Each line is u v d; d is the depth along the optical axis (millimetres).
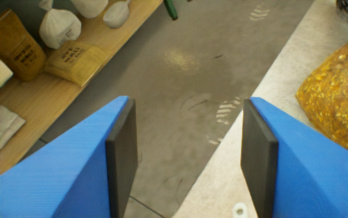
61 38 2092
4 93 2079
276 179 72
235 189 433
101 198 67
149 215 1476
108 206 74
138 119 1841
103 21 2198
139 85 2003
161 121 1777
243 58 1852
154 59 2100
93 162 61
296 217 59
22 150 1712
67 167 55
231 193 432
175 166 1582
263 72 1746
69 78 1852
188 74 1920
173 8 2218
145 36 2276
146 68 2074
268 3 2058
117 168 73
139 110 1879
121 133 78
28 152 1975
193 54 2008
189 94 1826
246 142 95
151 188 1554
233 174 446
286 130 72
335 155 59
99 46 1907
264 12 2021
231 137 482
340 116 378
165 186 1536
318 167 55
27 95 1985
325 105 393
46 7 2048
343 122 375
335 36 529
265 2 2073
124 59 2202
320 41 533
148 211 1489
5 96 2056
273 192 73
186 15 2264
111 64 2216
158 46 2165
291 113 472
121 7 2158
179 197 1480
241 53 1880
